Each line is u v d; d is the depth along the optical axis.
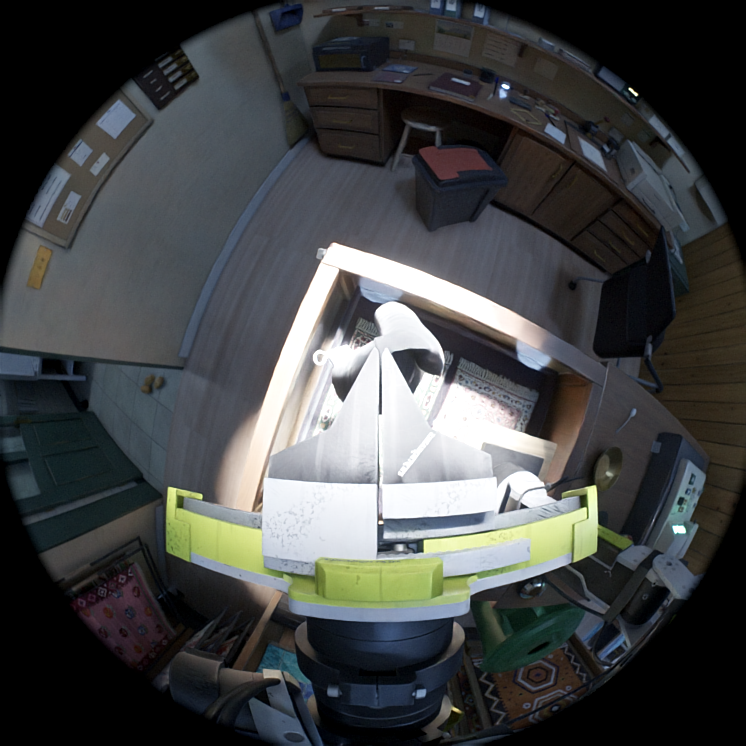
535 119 0.637
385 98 0.822
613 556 0.128
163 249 0.901
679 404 0.817
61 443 0.815
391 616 0.052
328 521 0.074
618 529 0.443
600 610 1.206
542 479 0.451
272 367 1.401
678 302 0.890
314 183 1.439
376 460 0.086
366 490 0.079
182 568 1.377
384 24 0.373
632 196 0.612
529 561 0.072
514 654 0.568
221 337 1.418
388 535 0.080
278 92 0.838
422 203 1.240
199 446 1.401
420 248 1.399
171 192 0.749
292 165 1.453
